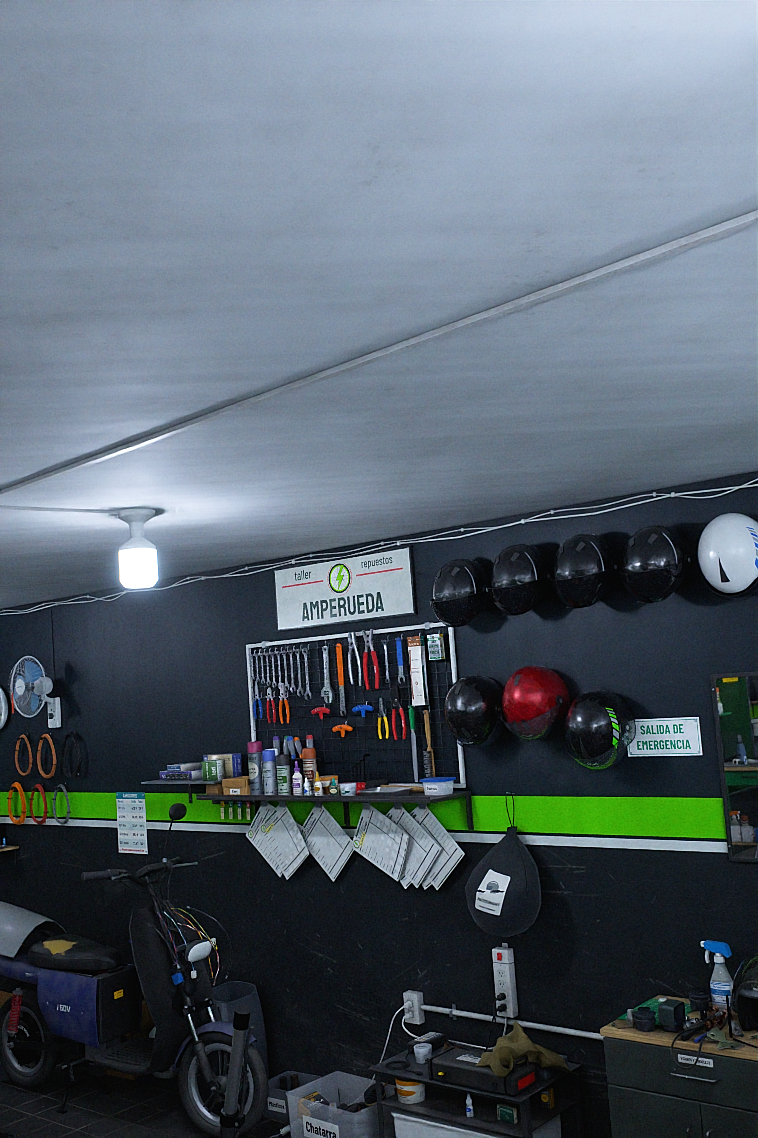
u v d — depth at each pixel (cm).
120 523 380.5
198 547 455.7
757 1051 320.9
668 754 386.3
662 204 149.5
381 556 470.6
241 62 108.6
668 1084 336.5
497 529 435.4
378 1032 466.0
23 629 645.4
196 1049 453.5
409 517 416.0
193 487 325.3
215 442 269.9
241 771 516.9
